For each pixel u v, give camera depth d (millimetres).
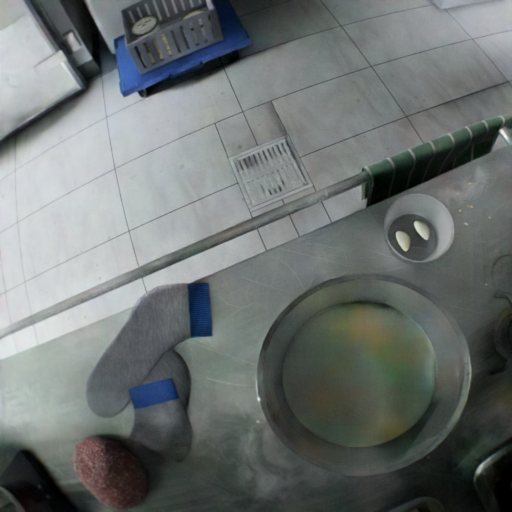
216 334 440
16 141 1597
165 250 1401
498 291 459
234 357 430
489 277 465
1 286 1316
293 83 1676
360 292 413
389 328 418
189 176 1511
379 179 536
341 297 417
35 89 1472
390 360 404
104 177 1512
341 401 388
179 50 1553
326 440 370
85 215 1448
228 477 373
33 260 1369
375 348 410
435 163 583
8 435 359
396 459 326
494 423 396
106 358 420
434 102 1647
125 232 1425
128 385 409
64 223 1434
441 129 1596
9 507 247
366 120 1606
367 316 423
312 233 486
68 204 1466
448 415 342
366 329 417
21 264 1360
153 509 347
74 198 1476
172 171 1520
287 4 1882
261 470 379
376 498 365
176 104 1642
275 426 332
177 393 407
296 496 366
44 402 389
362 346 410
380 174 531
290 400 388
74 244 1401
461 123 1610
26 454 346
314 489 370
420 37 1798
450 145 549
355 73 1699
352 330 417
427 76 1702
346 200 1477
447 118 1617
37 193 1485
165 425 390
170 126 1599
